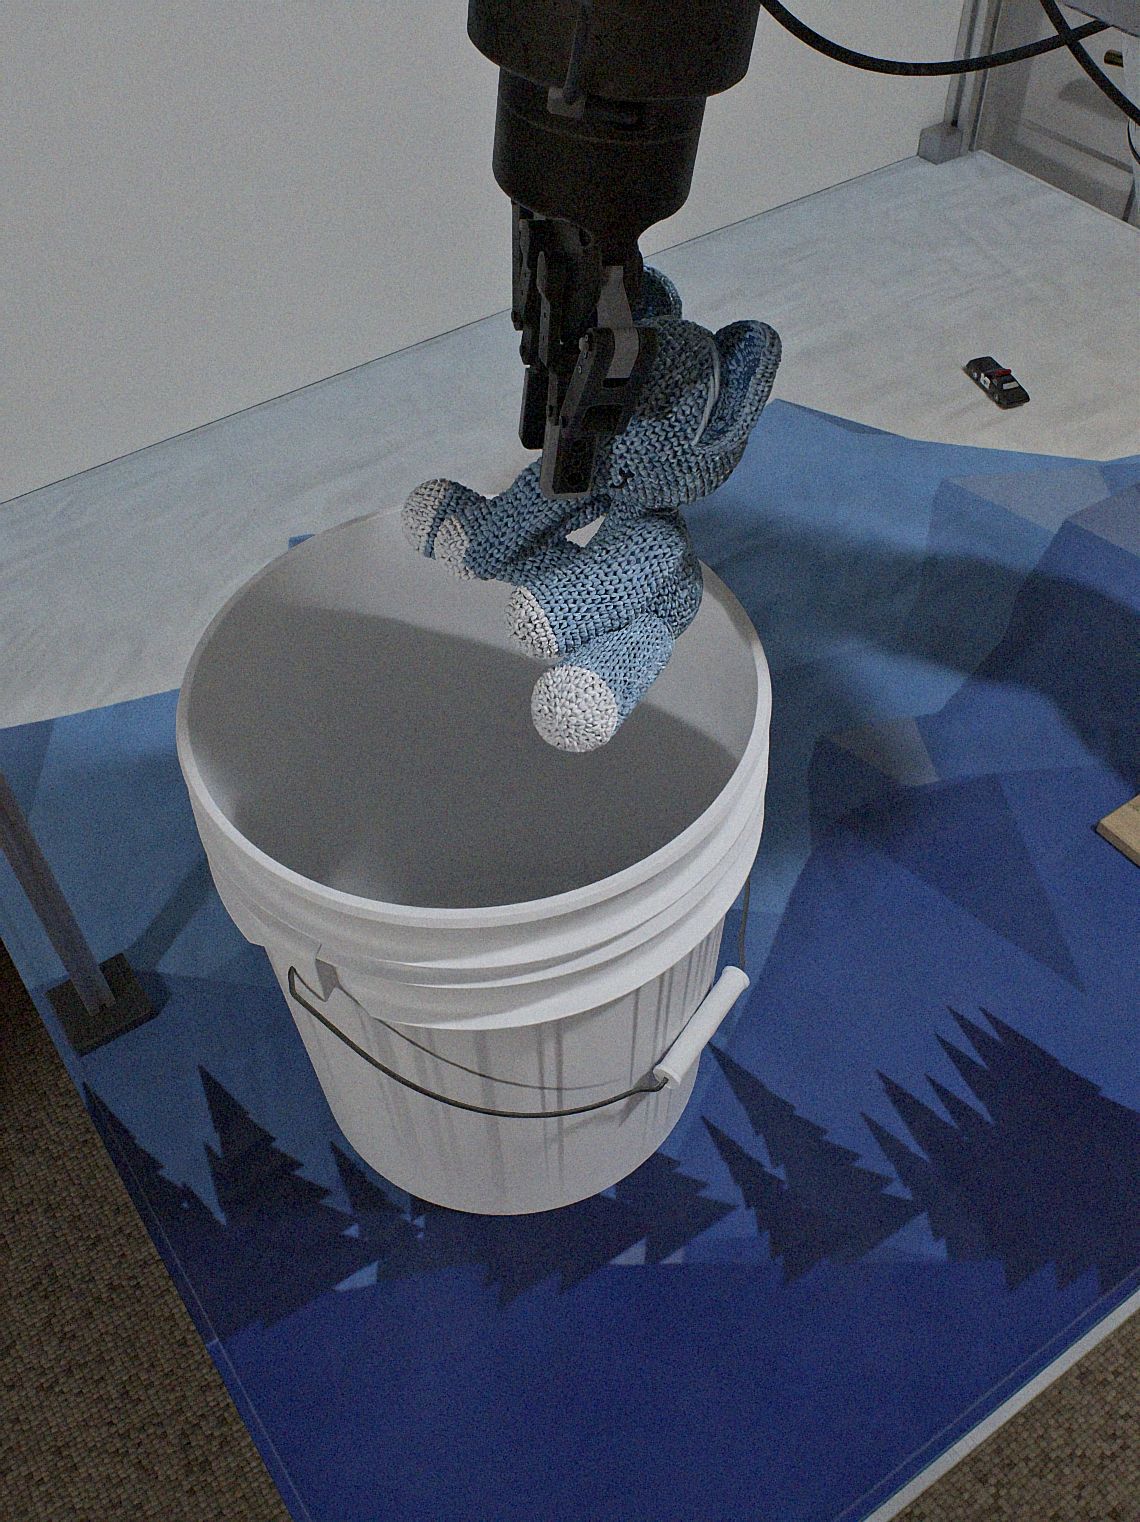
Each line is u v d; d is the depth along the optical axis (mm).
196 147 1289
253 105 1295
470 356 1554
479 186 1491
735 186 1699
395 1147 854
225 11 1228
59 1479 1580
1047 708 1180
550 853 1044
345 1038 694
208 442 1460
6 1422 1622
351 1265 879
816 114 1701
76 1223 1781
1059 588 1279
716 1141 929
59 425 1384
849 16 1635
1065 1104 940
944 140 1803
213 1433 1609
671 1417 815
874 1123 934
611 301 512
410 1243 888
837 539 1332
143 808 1132
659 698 871
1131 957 1015
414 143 1415
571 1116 802
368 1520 782
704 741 844
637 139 481
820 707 1187
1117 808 1091
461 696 928
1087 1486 1549
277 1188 914
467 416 1479
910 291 1622
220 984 1019
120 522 1376
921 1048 970
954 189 1782
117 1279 1732
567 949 650
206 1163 927
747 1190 905
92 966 958
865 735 1165
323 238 1423
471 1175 851
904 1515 1535
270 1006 1006
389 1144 856
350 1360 841
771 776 1138
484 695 930
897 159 1831
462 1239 889
